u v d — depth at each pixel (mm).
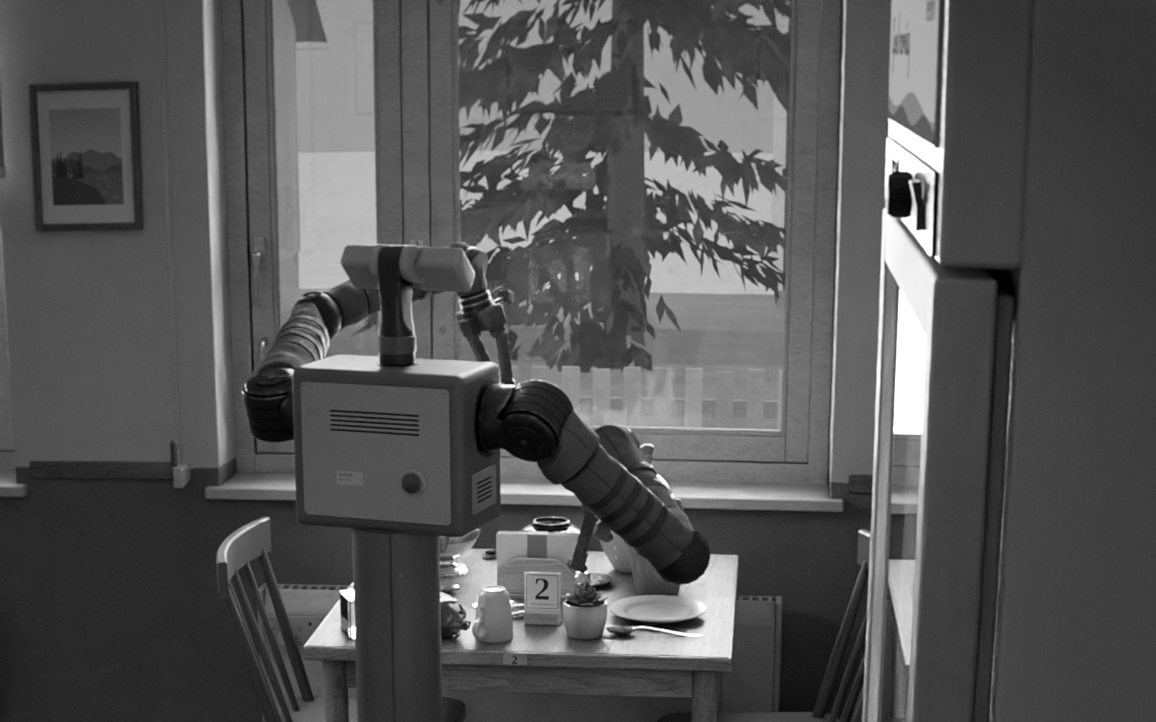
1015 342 1333
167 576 4840
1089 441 1340
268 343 4797
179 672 4914
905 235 1620
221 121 4620
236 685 4911
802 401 4733
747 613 4653
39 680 4953
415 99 4589
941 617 1388
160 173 4541
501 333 4045
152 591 4856
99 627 4896
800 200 4589
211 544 4806
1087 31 1258
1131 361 1321
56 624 4904
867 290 4487
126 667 4922
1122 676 1388
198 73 4463
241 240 4725
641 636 3925
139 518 4801
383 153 4638
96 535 4824
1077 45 1262
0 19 4459
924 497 1365
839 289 4492
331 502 3487
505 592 3875
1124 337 1317
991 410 1352
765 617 4649
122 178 4541
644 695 3872
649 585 4189
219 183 4631
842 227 4449
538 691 3888
